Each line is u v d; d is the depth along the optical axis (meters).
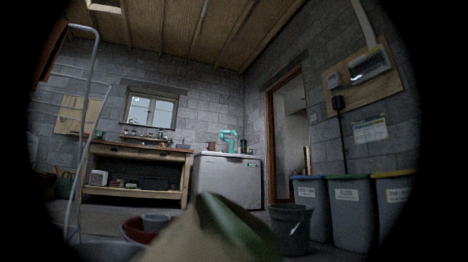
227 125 3.693
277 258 0.114
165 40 3.260
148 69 3.415
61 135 2.579
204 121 3.536
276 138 3.031
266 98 3.143
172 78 3.543
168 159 2.587
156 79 3.419
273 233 0.119
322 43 1.999
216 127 3.593
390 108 1.225
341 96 1.639
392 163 1.157
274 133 2.963
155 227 0.766
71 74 2.865
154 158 2.522
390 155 1.182
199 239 0.111
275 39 3.054
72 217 1.385
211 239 0.106
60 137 2.566
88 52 3.072
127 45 3.380
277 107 3.225
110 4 2.484
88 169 2.613
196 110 3.540
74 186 0.663
